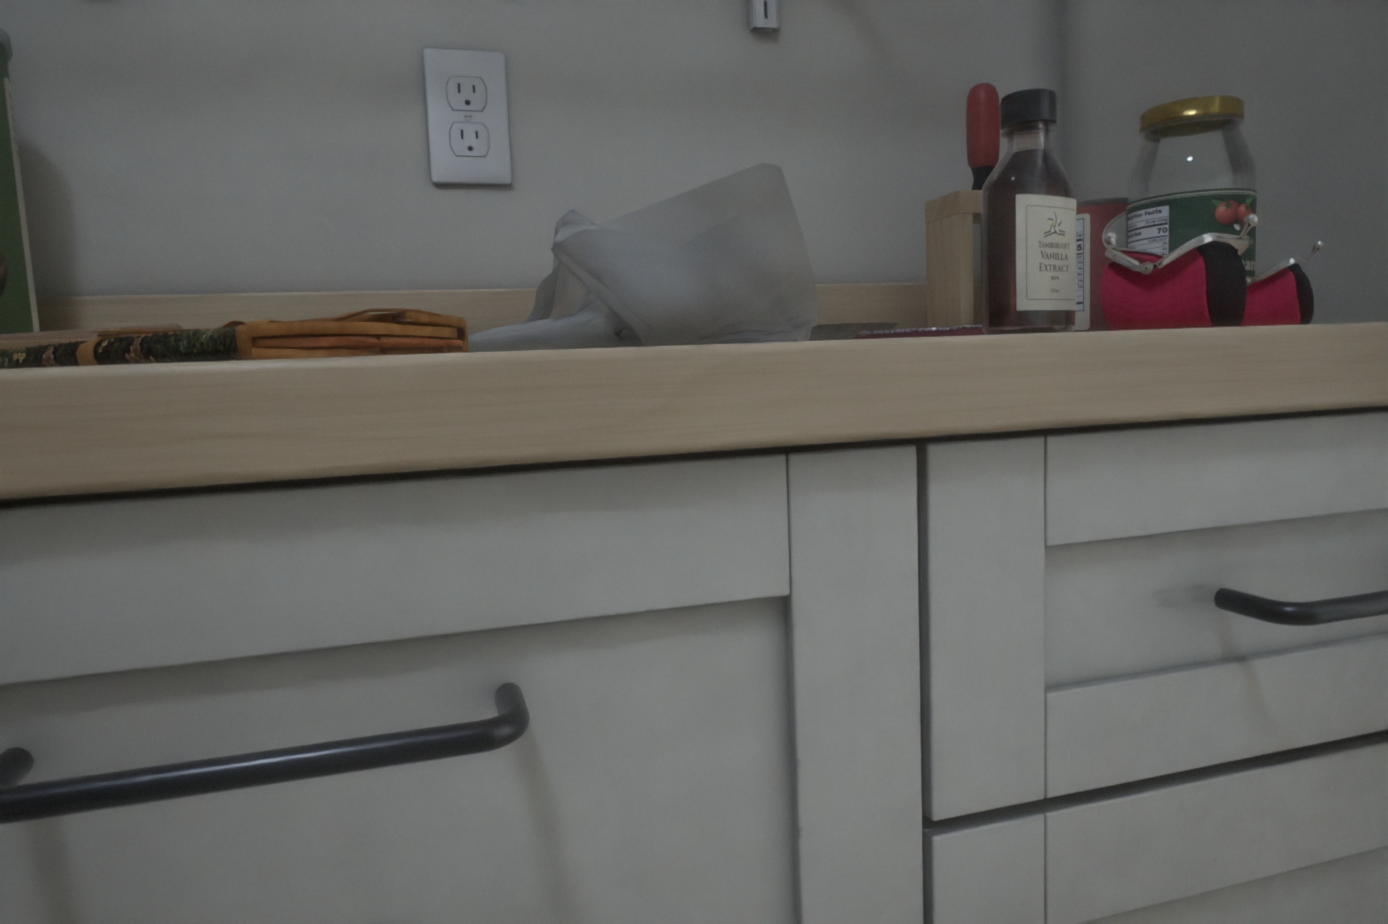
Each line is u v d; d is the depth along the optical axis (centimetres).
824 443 37.2
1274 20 73.8
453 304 80.9
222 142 76.1
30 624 28.1
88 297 73.1
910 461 36.1
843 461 35.3
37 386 26.7
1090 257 73.2
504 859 33.6
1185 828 41.8
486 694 32.8
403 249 80.9
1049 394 36.5
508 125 82.0
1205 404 38.7
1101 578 40.0
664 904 35.5
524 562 32.2
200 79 75.3
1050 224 39.5
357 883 32.1
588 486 32.6
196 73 75.2
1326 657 43.3
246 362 28.4
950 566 37.1
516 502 31.9
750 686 35.7
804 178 90.8
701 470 33.7
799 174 90.6
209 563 29.3
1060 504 38.3
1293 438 41.6
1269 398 39.7
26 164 72.4
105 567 28.5
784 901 37.0
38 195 72.8
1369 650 44.1
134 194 74.7
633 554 33.3
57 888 29.5
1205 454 40.2
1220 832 42.4
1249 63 76.3
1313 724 43.5
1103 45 91.9
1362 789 44.8
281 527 29.9
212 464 28.2
